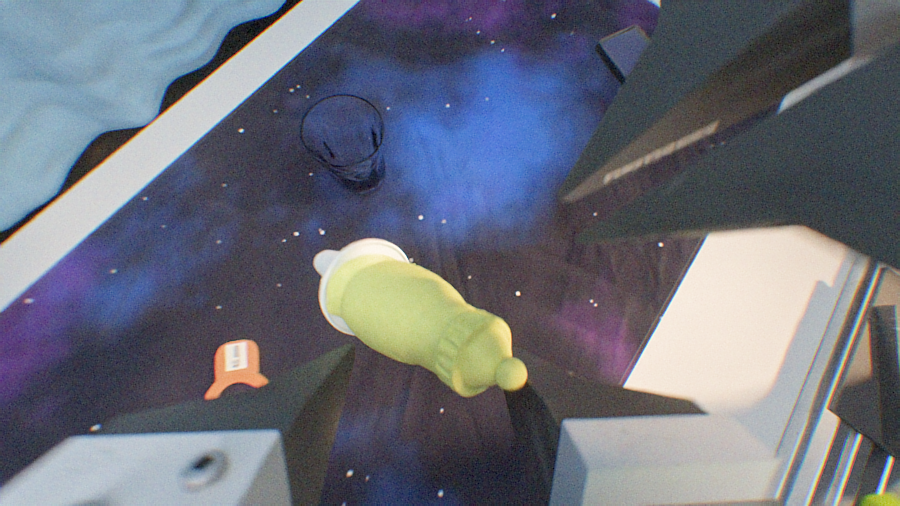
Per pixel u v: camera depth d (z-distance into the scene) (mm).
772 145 51
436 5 450
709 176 59
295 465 68
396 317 103
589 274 370
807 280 388
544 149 406
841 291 388
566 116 420
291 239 356
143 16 332
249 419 66
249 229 356
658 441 61
